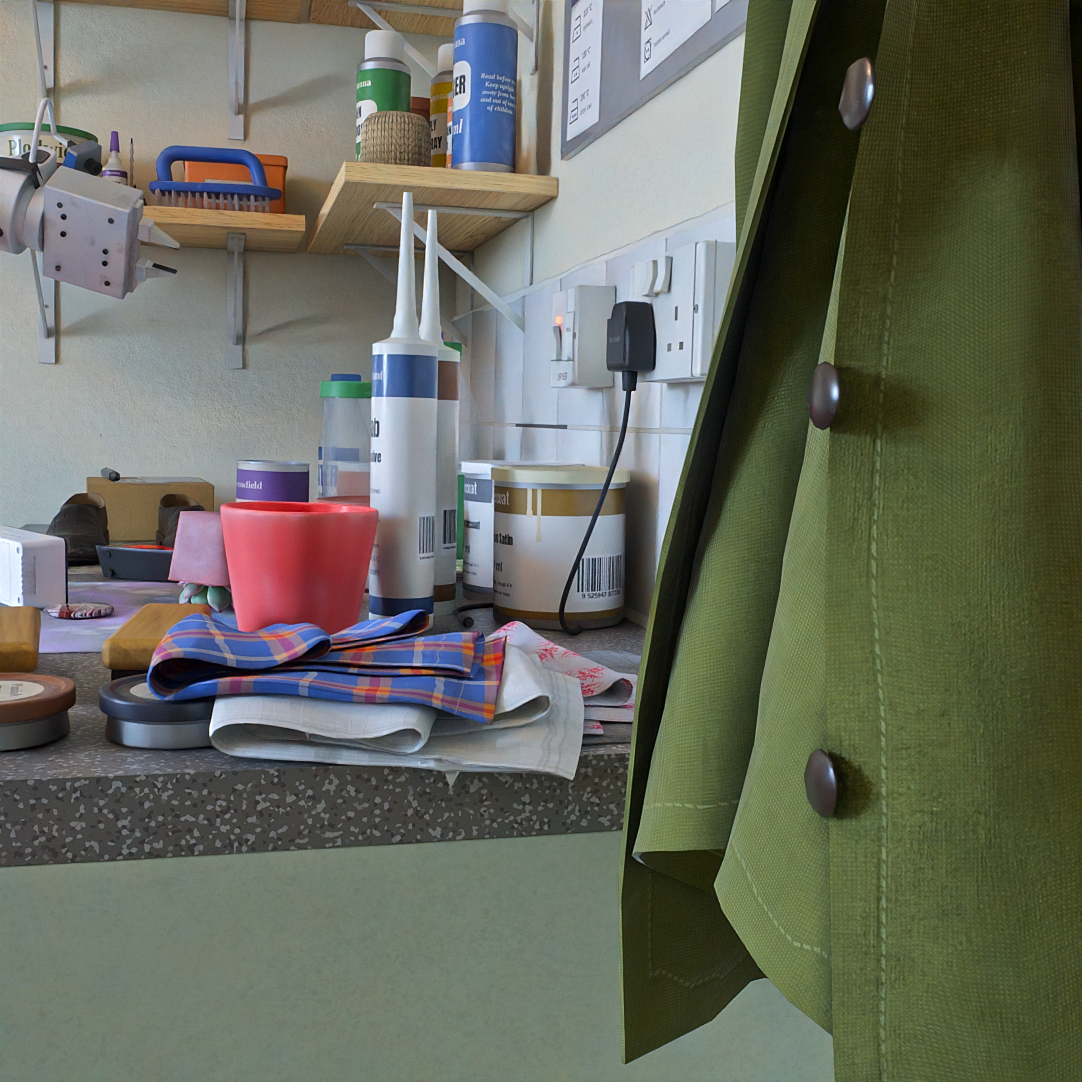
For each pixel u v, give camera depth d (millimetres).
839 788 329
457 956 580
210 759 562
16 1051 533
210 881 547
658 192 967
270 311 1743
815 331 392
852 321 327
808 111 392
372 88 1384
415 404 895
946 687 318
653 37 953
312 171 1739
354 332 1776
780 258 397
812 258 391
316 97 1731
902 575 324
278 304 1745
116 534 1479
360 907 566
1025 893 316
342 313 1769
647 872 447
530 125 1371
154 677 583
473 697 598
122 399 1705
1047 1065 320
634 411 1004
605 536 938
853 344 328
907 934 321
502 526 947
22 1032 533
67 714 600
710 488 428
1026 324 319
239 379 1742
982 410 320
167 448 1726
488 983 585
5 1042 531
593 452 1115
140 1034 546
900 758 321
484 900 581
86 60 1650
